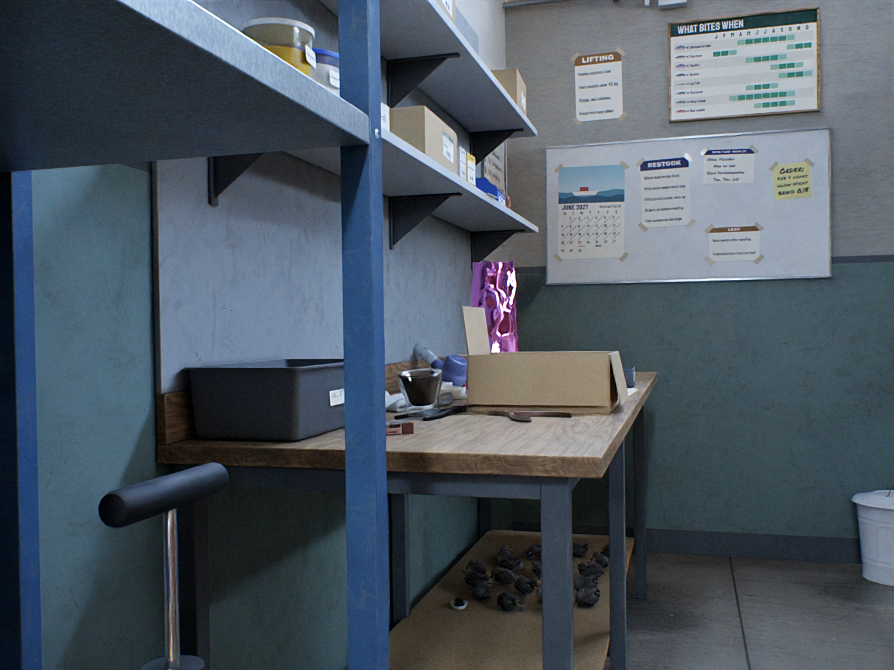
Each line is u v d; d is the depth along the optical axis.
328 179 1.996
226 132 0.828
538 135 3.994
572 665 1.238
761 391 3.745
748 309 3.753
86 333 1.208
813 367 3.685
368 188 0.893
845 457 3.657
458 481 1.261
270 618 1.729
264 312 1.689
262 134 0.838
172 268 1.389
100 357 1.237
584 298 3.949
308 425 1.398
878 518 3.354
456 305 3.086
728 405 3.784
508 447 1.271
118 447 1.274
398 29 2.148
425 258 2.727
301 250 1.853
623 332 3.904
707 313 3.801
